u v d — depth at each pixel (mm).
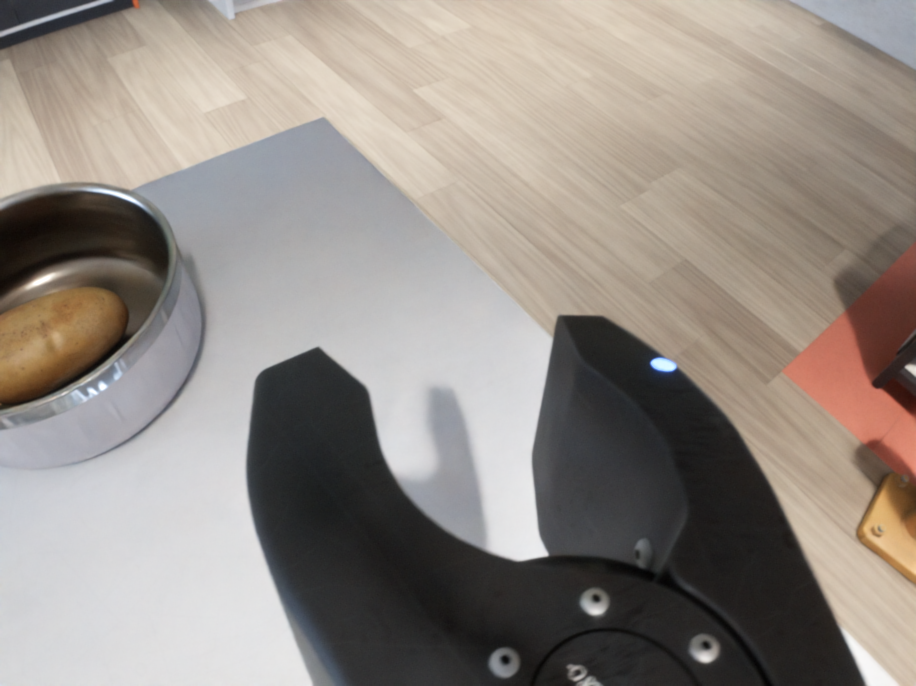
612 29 2754
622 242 1854
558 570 87
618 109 2319
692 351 1616
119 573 337
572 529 155
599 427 131
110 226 440
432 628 79
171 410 406
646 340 1627
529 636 79
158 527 356
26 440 322
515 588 84
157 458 384
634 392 120
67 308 380
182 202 532
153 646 315
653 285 1754
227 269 487
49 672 299
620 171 2073
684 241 1881
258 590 340
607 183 2026
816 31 3017
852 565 1277
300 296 475
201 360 432
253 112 2135
